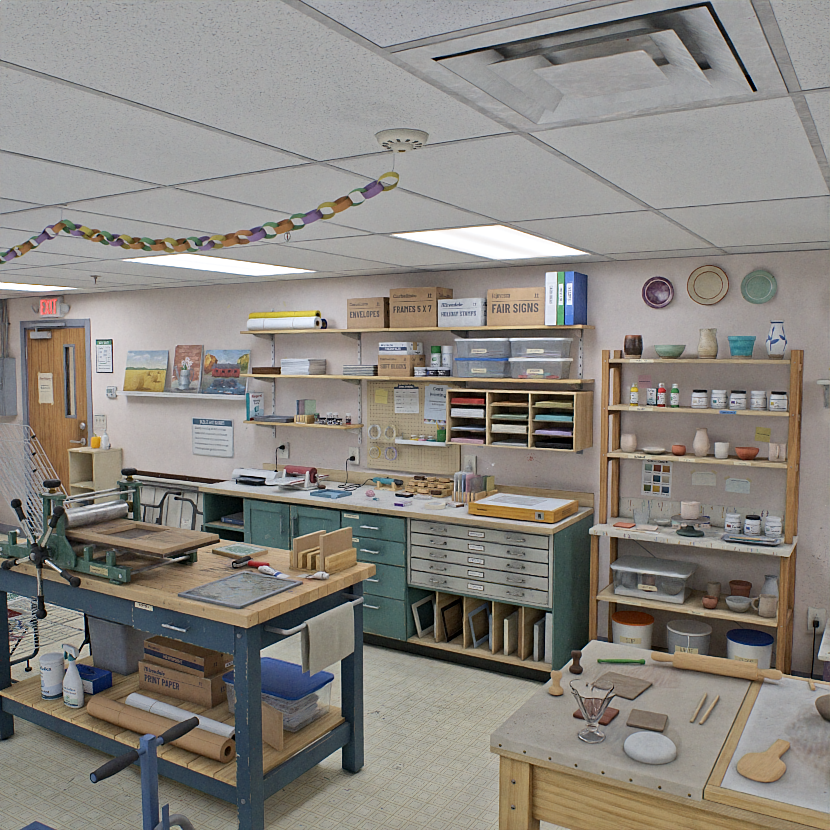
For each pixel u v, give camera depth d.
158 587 3.056
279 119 1.815
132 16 1.244
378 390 5.491
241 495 5.313
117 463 6.885
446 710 4.029
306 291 5.787
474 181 2.477
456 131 1.920
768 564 4.288
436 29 1.309
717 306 4.345
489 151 2.114
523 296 4.672
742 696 2.258
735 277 4.288
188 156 2.149
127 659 3.819
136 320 6.736
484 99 1.663
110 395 6.923
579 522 4.545
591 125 1.865
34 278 5.627
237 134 1.943
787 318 4.167
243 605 2.816
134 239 2.656
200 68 1.478
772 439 4.242
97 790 3.256
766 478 4.269
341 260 4.618
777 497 4.245
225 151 2.103
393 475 5.462
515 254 4.355
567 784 1.990
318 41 1.358
